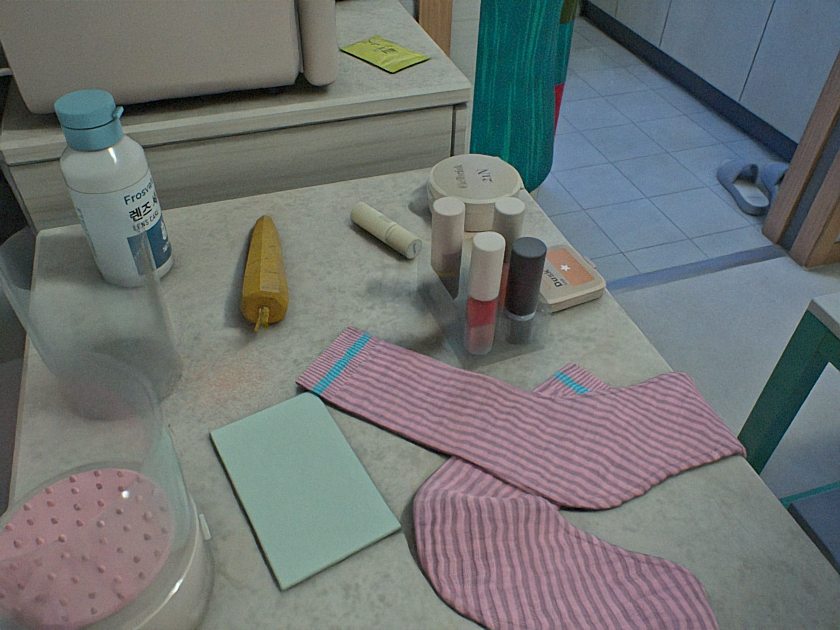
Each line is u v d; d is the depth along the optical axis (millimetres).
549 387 428
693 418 408
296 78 616
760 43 2030
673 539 359
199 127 562
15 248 659
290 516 360
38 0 474
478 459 383
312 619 325
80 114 412
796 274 1703
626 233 1814
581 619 321
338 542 350
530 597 330
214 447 396
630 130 2228
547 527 346
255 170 608
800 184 1674
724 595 338
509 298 432
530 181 1620
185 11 509
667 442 398
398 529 357
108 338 458
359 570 343
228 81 554
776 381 807
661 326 1556
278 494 369
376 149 633
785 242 1770
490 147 1491
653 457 390
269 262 476
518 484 373
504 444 390
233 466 382
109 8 492
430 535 345
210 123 563
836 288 1667
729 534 362
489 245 393
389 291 498
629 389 424
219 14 518
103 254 473
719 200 1938
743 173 1998
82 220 460
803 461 1294
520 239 417
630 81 2499
